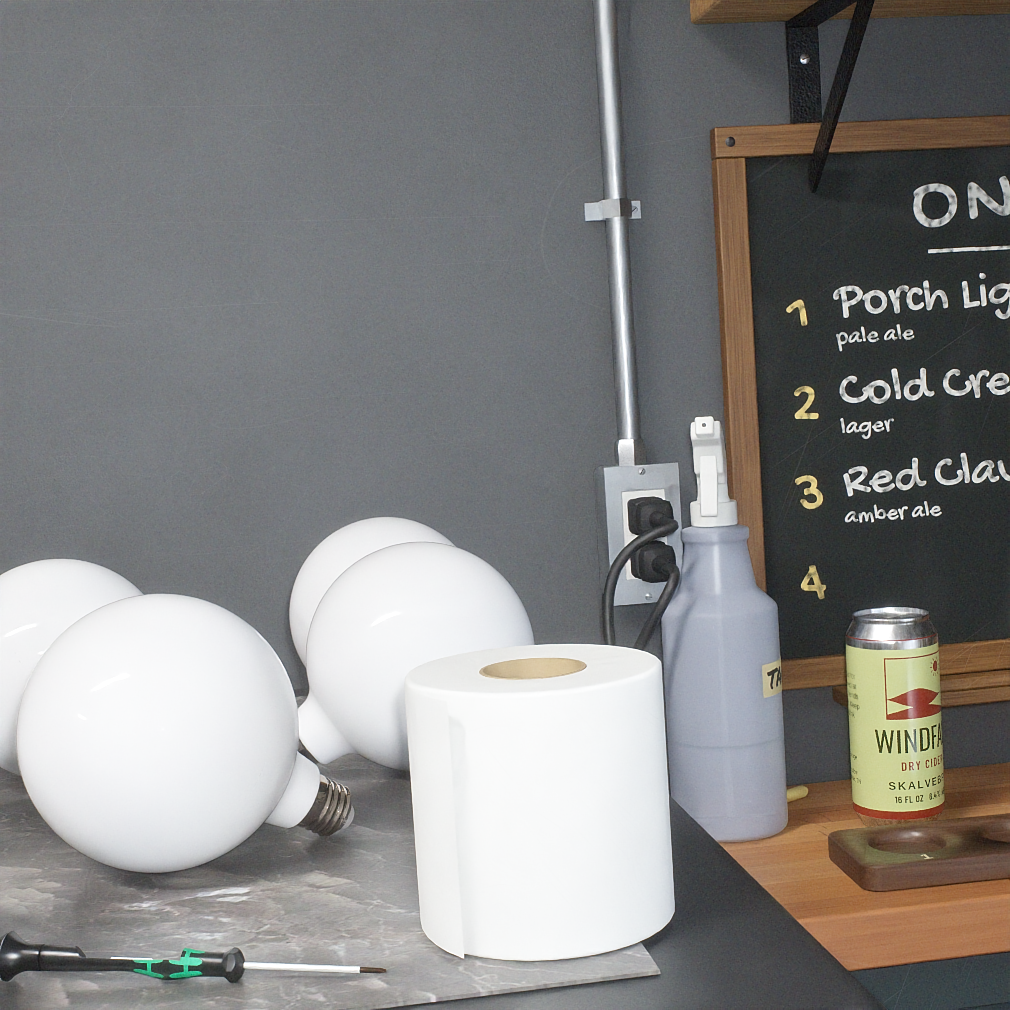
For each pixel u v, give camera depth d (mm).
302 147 1215
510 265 1246
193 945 628
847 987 552
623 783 591
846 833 1113
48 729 677
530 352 1254
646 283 1264
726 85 1262
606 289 1259
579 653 651
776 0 1184
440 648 816
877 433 1295
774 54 1266
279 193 1215
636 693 594
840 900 1032
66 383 1201
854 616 1173
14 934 602
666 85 1254
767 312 1273
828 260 1277
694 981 566
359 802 822
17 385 1196
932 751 1158
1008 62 1296
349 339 1231
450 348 1244
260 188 1212
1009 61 1296
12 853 770
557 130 1244
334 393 1233
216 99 1202
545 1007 551
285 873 712
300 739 857
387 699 818
